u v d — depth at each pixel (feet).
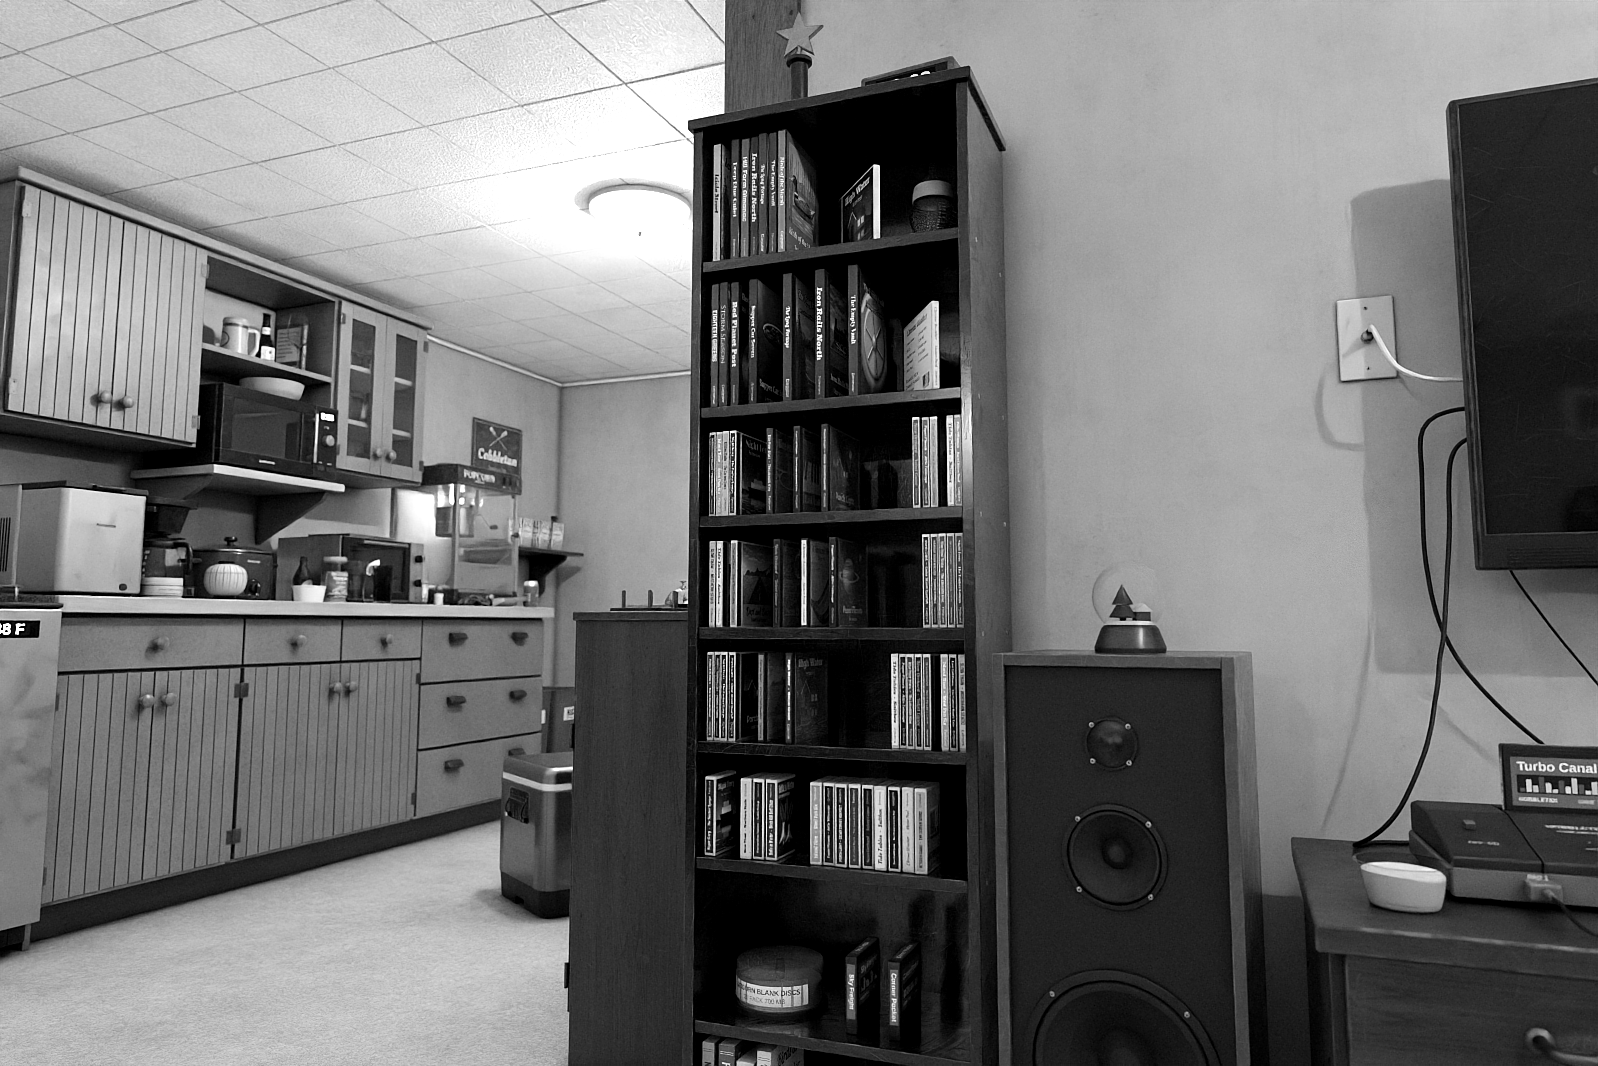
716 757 5.158
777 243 5.122
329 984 8.177
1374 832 4.210
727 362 5.157
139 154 10.251
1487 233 4.349
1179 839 3.844
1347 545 4.807
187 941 9.286
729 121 5.195
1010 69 5.610
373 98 9.159
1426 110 4.858
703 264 5.216
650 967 6.488
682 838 6.492
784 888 5.557
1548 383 4.220
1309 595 4.844
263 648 11.277
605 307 15.181
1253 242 5.080
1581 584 4.468
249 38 8.222
